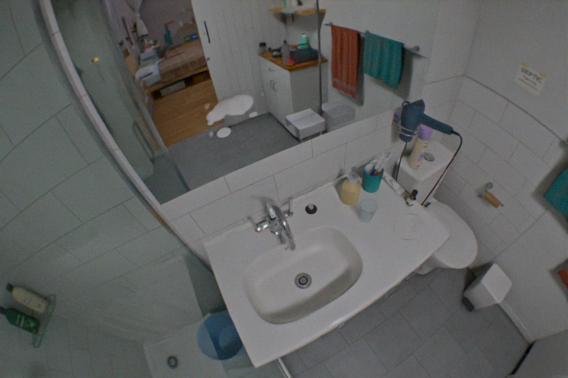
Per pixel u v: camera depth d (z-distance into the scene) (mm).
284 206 872
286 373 1053
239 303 659
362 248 757
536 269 831
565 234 625
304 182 858
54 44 203
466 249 1068
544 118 618
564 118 515
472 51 822
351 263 811
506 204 980
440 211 1260
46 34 177
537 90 597
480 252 1261
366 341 1190
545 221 745
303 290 798
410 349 1106
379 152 990
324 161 835
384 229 798
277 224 787
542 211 755
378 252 741
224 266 749
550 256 729
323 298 766
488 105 887
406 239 760
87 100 321
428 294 1331
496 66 744
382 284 664
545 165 686
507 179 932
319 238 877
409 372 1005
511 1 484
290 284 817
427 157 1091
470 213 1265
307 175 839
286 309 750
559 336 577
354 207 875
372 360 1102
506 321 1042
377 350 1140
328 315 618
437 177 1141
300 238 831
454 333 1107
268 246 793
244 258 766
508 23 565
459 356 991
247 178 701
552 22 364
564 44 365
